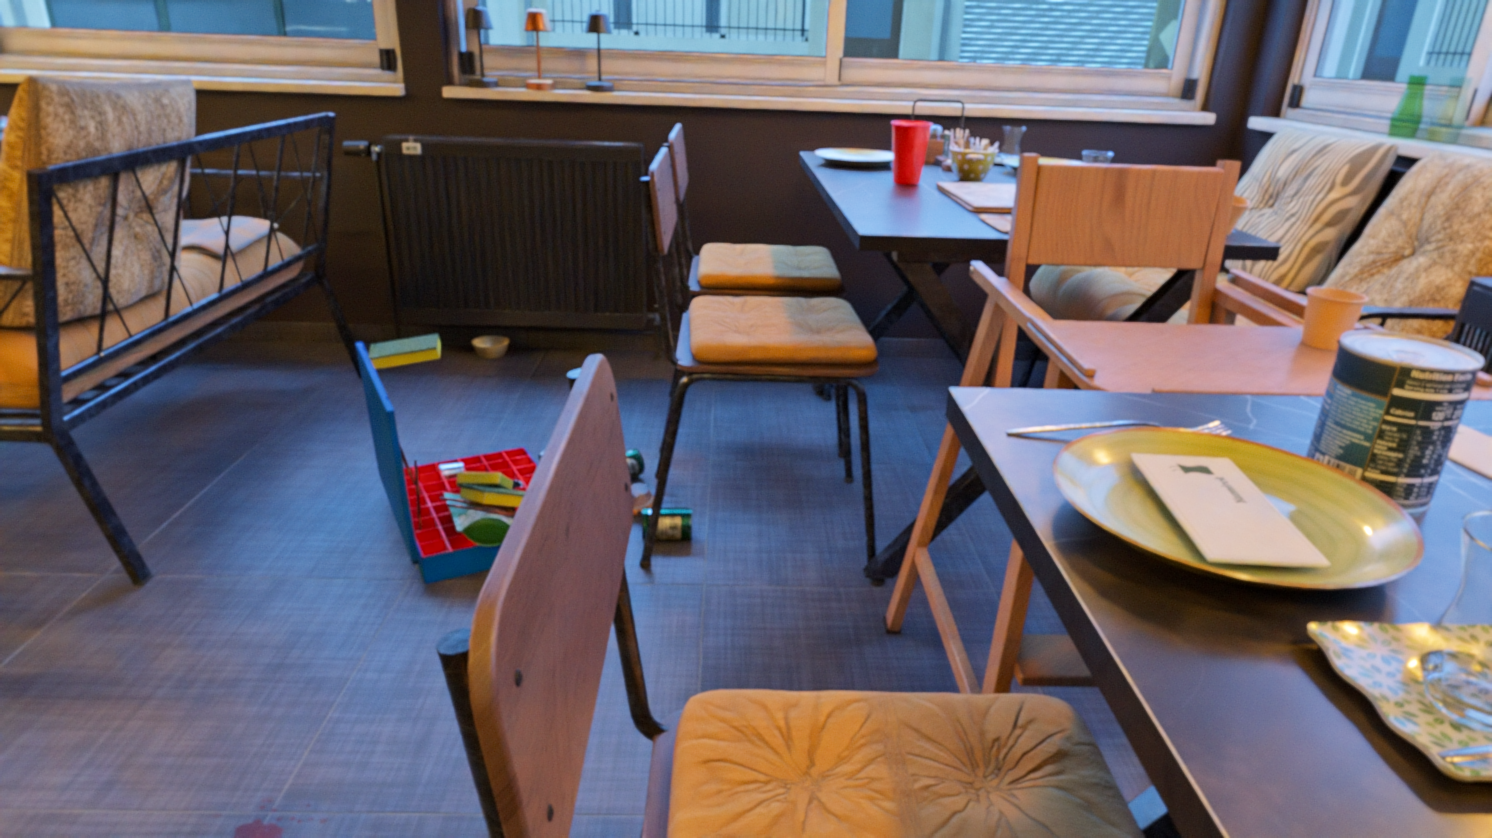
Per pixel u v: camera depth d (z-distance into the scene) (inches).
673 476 91.81
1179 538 23.89
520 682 15.78
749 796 28.45
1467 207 71.37
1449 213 72.58
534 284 118.73
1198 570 21.51
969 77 118.69
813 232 121.92
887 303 125.99
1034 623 70.55
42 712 57.85
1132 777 55.95
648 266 123.23
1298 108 110.49
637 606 70.80
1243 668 19.37
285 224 119.98
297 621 67.53
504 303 119.50
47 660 62.50
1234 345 41.95
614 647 65.99
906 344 128.13
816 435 102.56
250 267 95.47
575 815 51.78
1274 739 17.39
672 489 89.18
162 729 56.85
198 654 63.64
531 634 16.96
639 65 115.75
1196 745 17.16
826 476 93.03
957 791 29.09
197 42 114.93
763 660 65.21
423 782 53.61
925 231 63.11
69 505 82.19
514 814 15.52
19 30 114.08
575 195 114.28
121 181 68.86
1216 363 39.41
